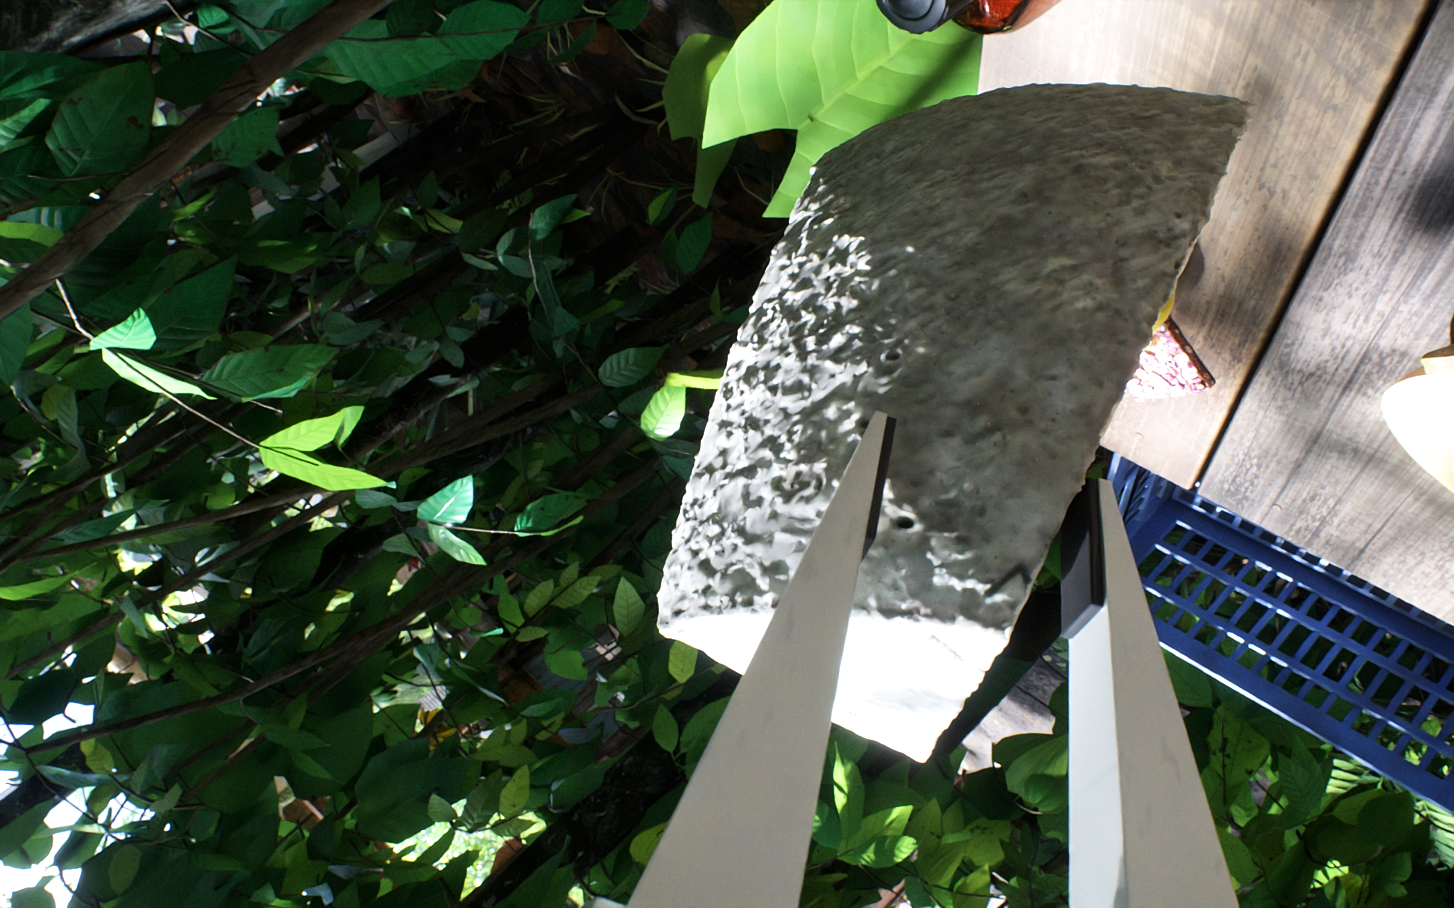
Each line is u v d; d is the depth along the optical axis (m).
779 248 0.254
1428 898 1.426
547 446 2.505
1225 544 1.287
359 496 1.289
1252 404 0.617
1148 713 0.146
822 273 0.232
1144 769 0.139
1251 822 1.685
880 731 0.231
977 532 0.180
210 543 1.814
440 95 3.095
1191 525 1.311
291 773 1.607
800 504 0.198
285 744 1.441
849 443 0.199
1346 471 0.602
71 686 1.918
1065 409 0.187
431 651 1.624
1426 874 1.461
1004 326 0.198
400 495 2.092
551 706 1.610
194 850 1.507
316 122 2.481
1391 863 1.405
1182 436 0.677
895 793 1.559
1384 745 1.666
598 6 1.975
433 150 2.843
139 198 0.735
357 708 1.693
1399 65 0.434
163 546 1.834
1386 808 1.315
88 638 2.086
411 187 2.049
